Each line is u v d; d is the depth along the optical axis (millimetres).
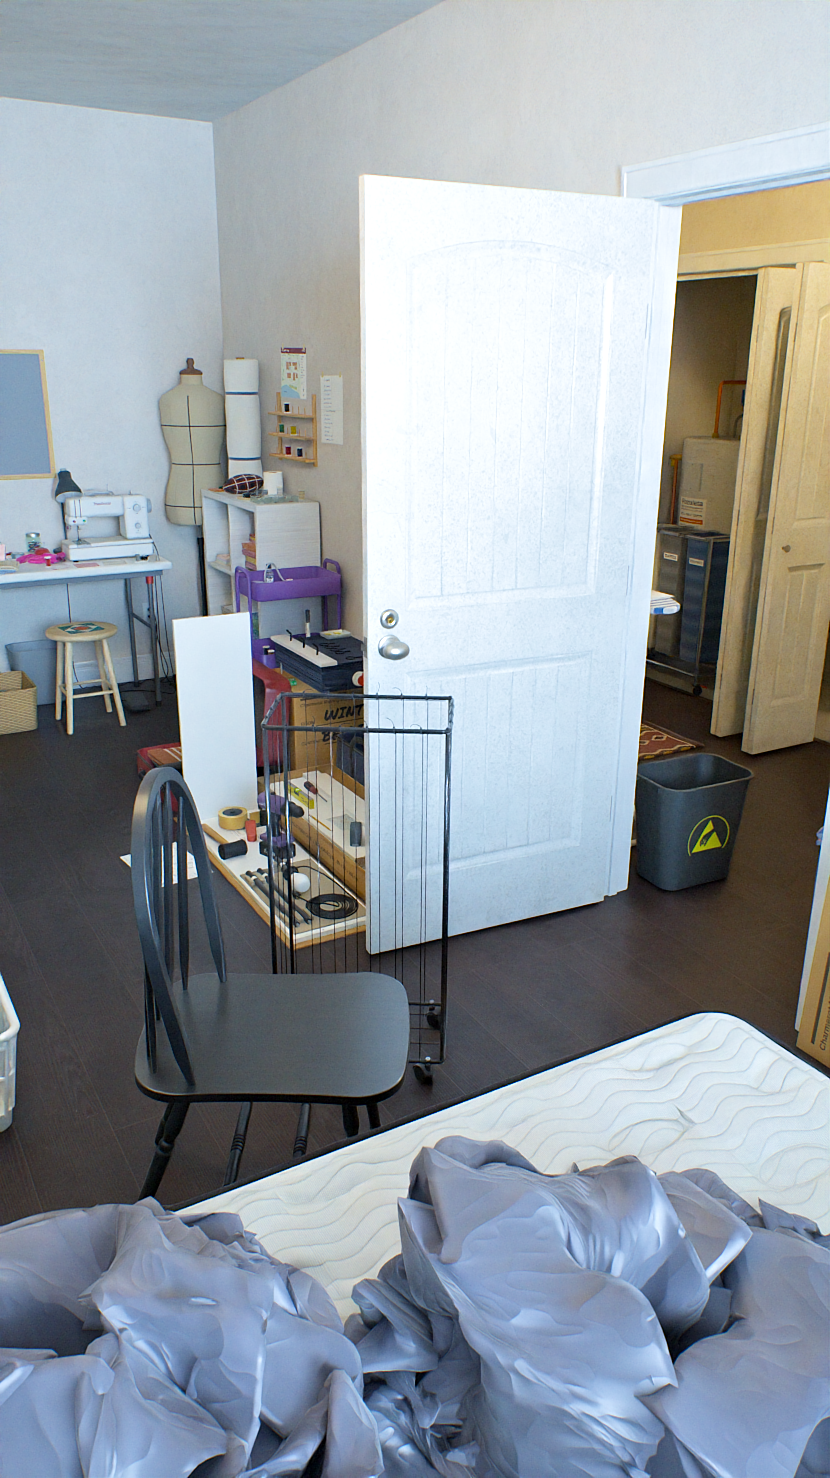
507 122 3259
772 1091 1412
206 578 5377
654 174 2757
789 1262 972
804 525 4477
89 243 5090
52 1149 2351
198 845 2103
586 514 2980
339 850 3567
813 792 4370
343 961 3102
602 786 3296
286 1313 900
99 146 4992
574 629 3074
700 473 5758
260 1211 1191
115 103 4837
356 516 4544
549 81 3067
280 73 4309
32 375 5113
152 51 4021
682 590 5676
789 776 4539
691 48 2606
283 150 4592
